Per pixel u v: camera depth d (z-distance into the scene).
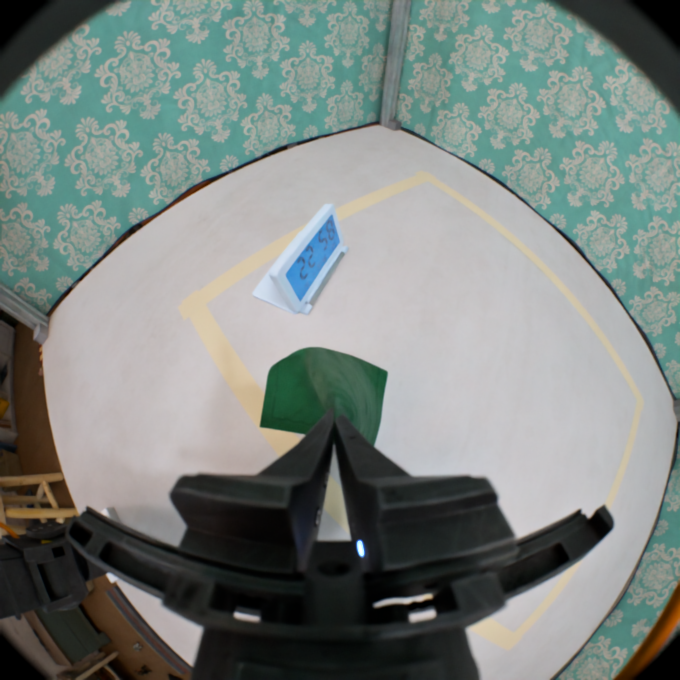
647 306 0.266
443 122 0.434
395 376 0.262
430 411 0.247
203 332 0.276
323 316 0.288
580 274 0.348
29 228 0.165
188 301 0.293
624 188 0.205
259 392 0.251
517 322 0.294
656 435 0.207
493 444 0.232
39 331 0.240
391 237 0.343
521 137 0.328
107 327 0.276
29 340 1.143
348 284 0.306
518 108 0.281
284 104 0.370
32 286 0.224
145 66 0.142
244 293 0.299
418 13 0.213
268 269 0.314
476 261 0.333
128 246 0.342
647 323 0.283
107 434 0.217
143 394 0.242
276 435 0.235
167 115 0.246
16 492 0.577
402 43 0.298
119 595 0.531
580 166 0.258
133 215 0.344
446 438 0.236
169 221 0.363
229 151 0.384
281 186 0.393
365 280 0.310
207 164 0.381
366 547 0.053
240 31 0.176
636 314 0.301
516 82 0.235
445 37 0.240
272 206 0.368
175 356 0.263
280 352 0.269
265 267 0.315
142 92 0.178
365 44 0.301
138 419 0.229
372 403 0.206
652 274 0.227
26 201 0.133
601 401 0.246
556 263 0.351
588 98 0.143
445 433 0.238
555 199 0.354
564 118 0.216
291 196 0.379
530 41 0.134
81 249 0.284
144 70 0.147
